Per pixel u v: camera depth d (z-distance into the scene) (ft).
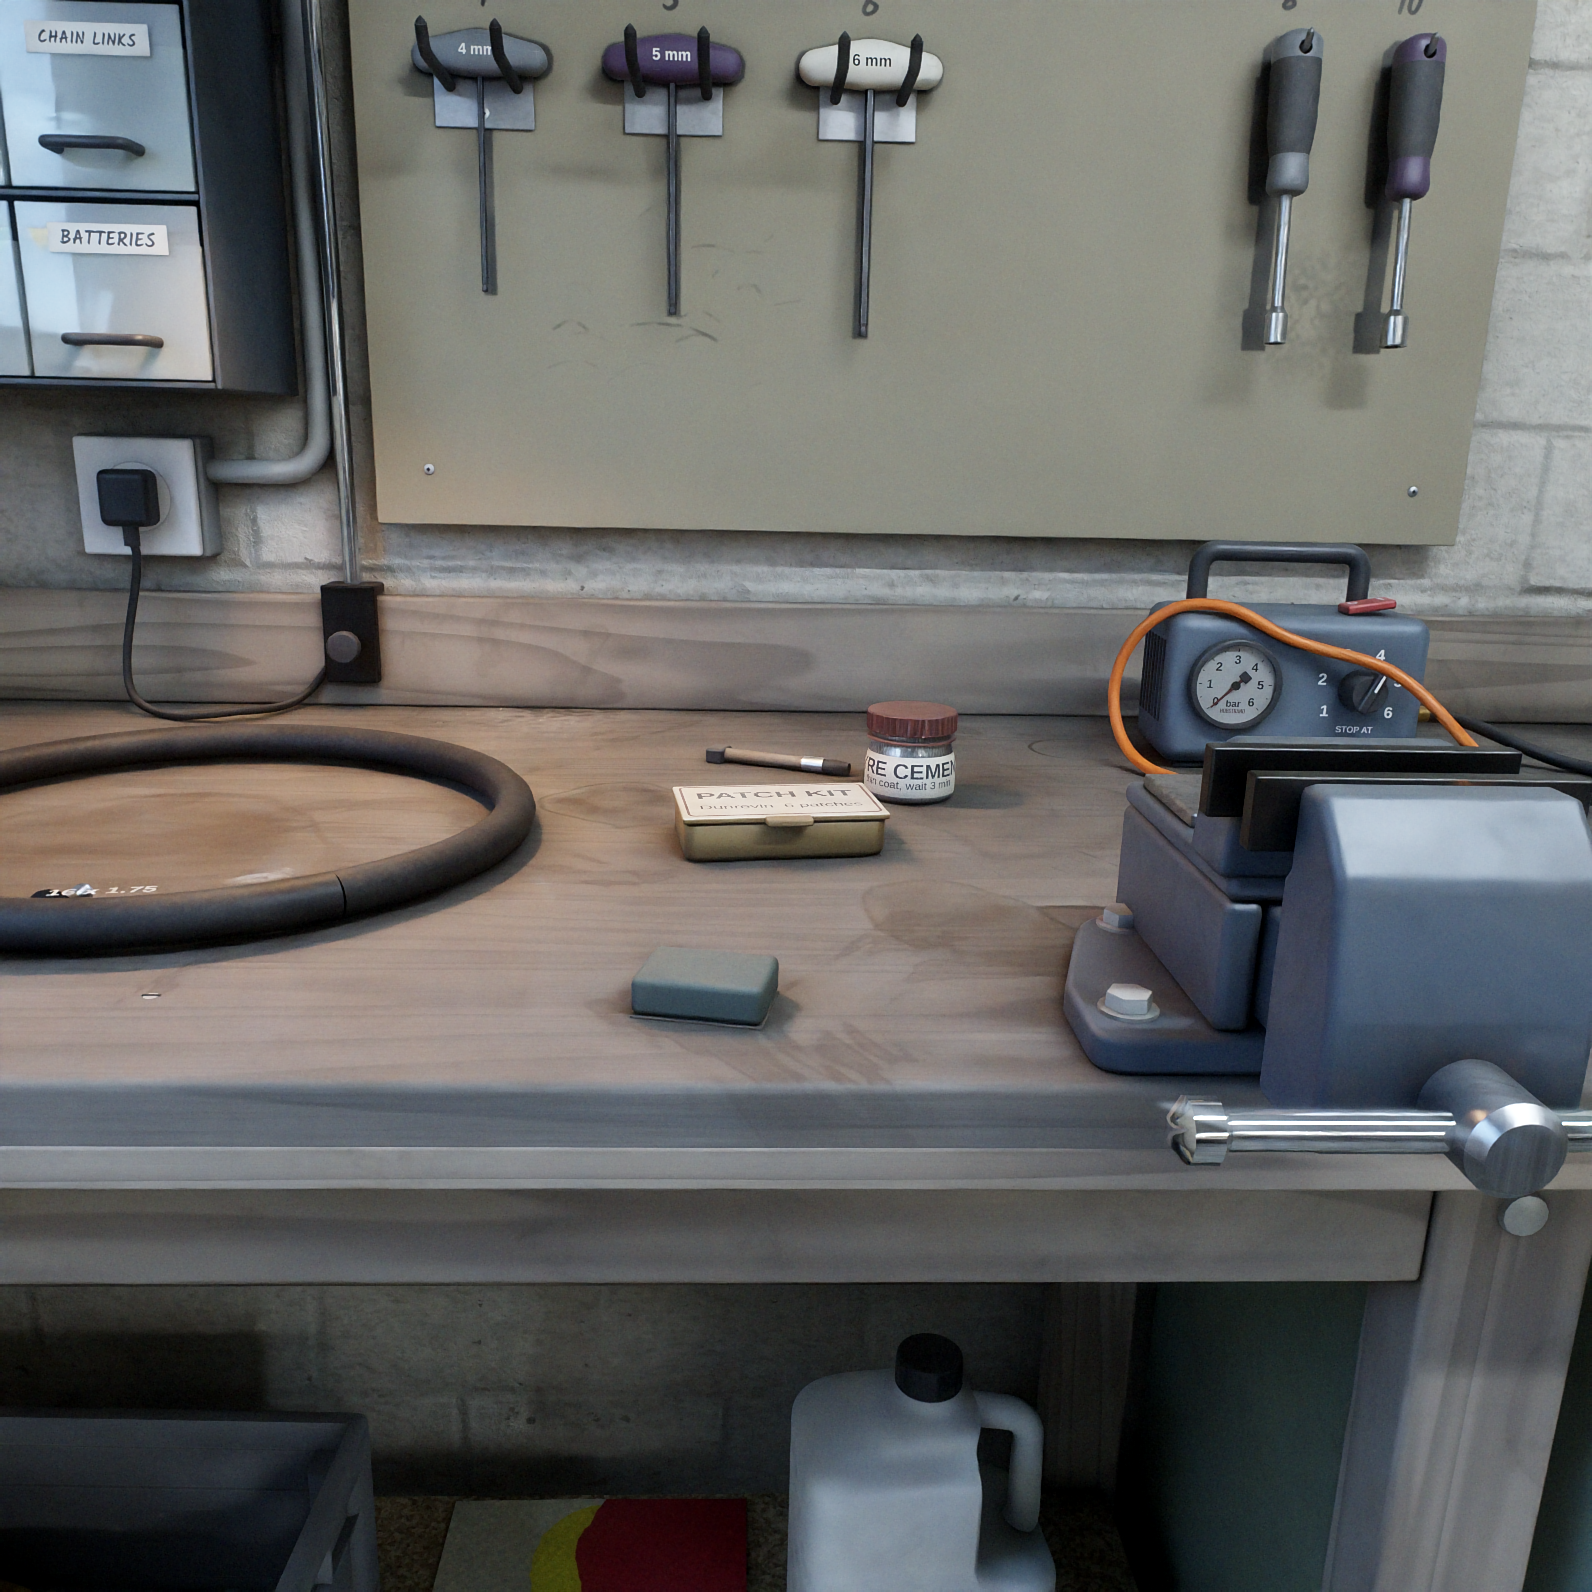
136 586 3.205
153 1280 1.709
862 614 3.397
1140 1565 4.052
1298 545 3.000
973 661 3.439
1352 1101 1.213
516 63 2.950
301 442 3.311
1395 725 2.902
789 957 1.837
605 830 2.401
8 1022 1.583
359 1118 1.469
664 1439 4.132
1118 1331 3.798
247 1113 1.462
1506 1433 1.838
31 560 3.363
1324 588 3.502
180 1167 1.474
